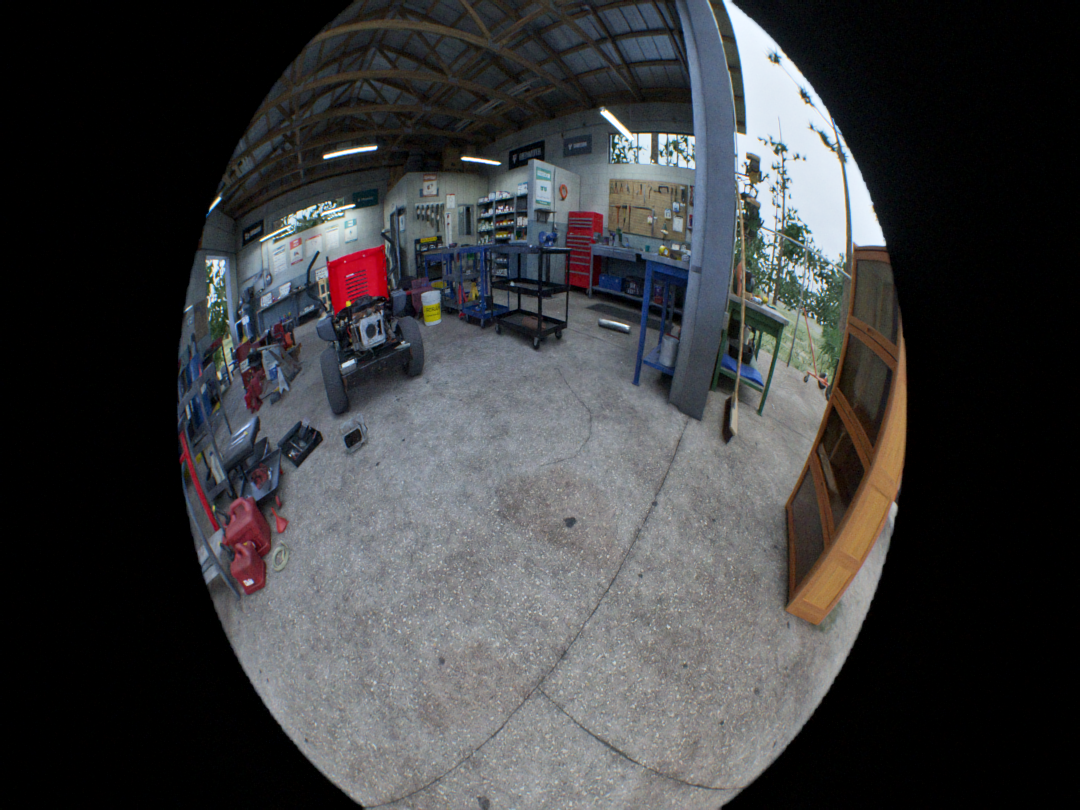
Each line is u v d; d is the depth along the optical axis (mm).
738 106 2009
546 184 4084
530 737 439
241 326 3218
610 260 4953
